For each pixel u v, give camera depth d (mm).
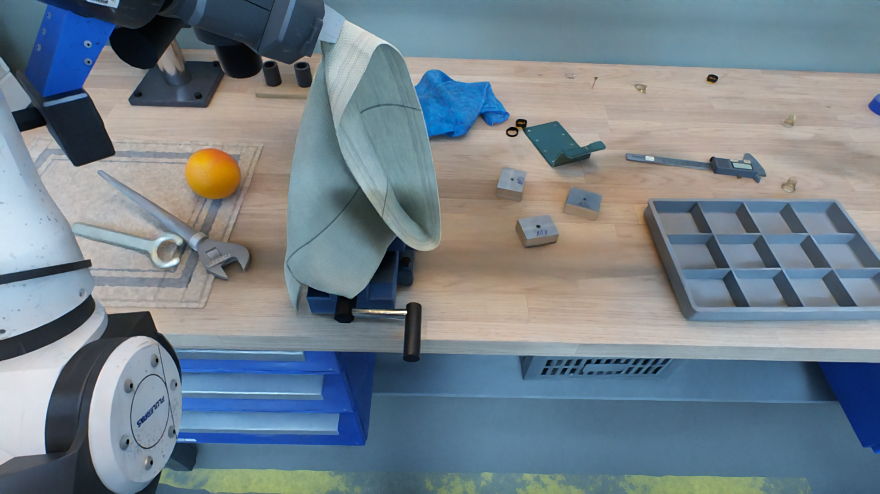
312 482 1294
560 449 1371
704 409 1461
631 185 781
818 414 1463
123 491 222
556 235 684
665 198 721
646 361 1321
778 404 1479
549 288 647
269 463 1320
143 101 857
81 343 231
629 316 624
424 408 1432
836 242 707
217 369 748
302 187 440
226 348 615
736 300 633
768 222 734
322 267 490
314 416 901
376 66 397
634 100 933
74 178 742
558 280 656
